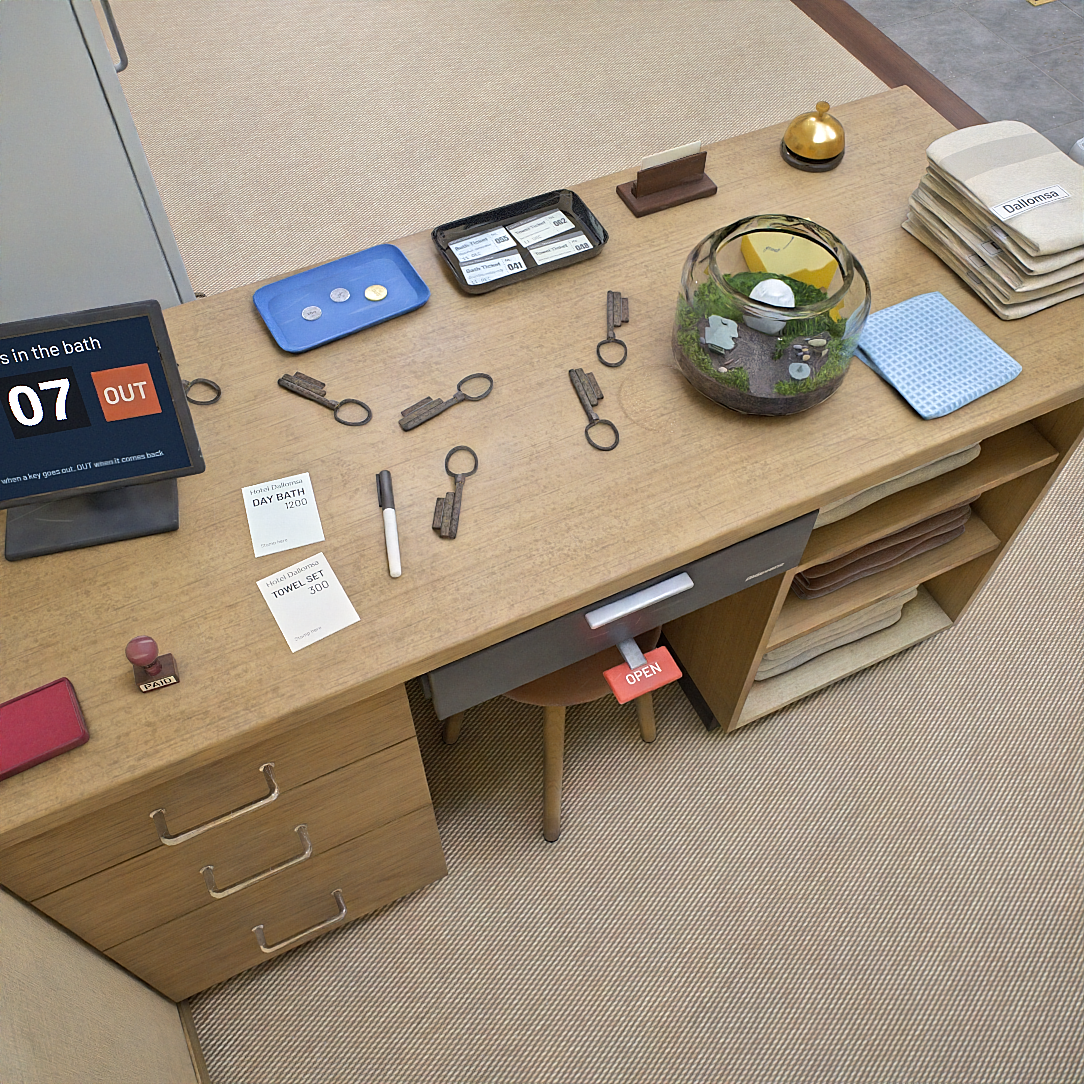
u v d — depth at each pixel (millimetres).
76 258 1265
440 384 1171
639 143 2726
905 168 1396
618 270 1279
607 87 2866
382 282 1258
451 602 1012
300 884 1325
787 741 1790
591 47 2976
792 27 3044
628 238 1312
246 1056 1508
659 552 1047
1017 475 1435
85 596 1013
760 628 1442
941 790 1742
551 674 1348
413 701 1827
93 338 953
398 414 1146
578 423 1141
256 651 981
